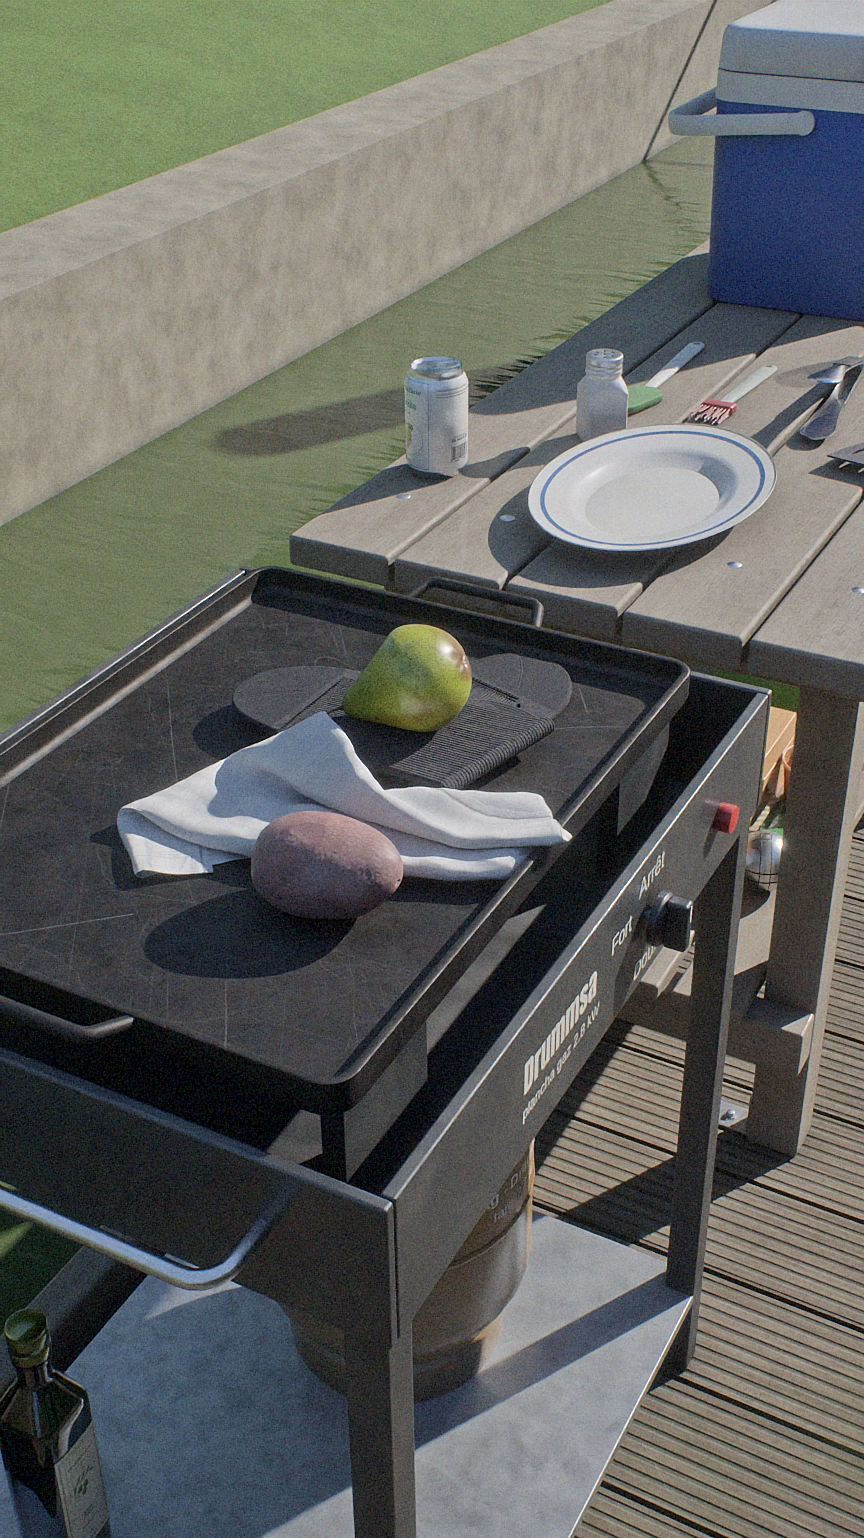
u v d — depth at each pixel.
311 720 1.204
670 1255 1.685
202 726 1.308
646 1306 1.689
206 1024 1.019
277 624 1.447
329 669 1.338
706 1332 1.800
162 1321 1.680
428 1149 0.944
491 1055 1.007
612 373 1.862
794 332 2.213
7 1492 1.527
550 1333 1.663
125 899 1.124
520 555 1.670
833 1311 1.822
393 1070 1.029
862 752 1.757
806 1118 2.005
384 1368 0.983
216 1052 0.975
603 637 1.731
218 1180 0.964
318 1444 1.563
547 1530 1.489
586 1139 2.036
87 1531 1.442
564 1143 2.031
